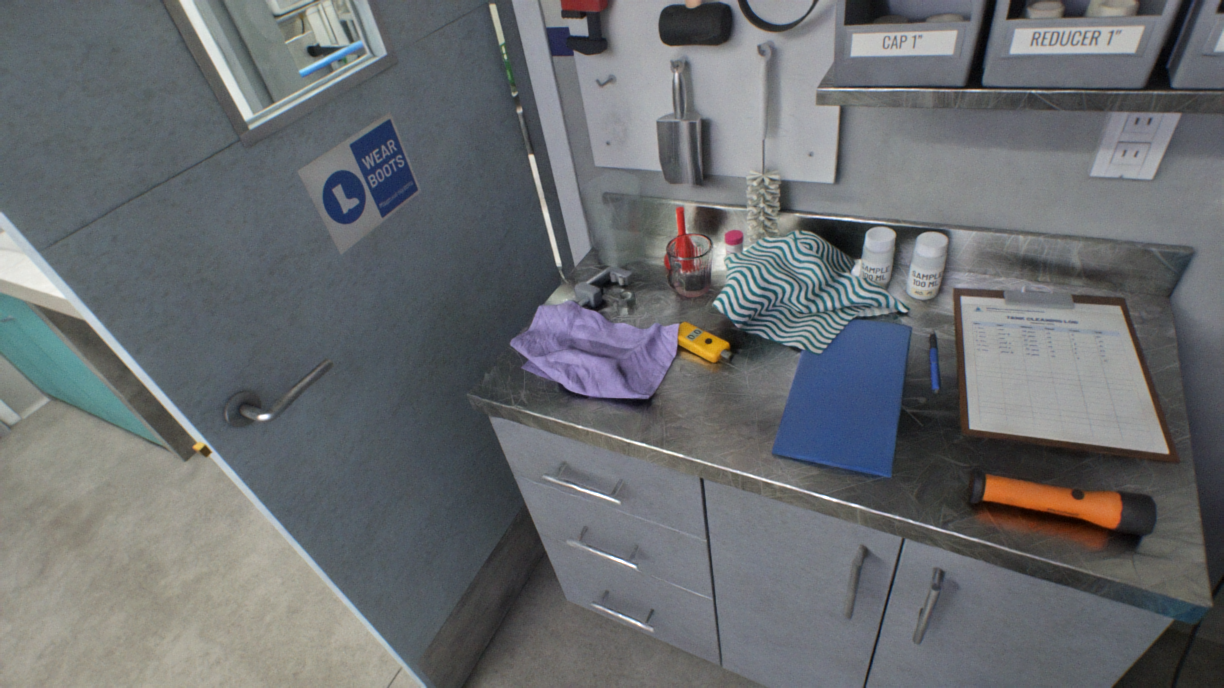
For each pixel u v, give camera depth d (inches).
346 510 43.60
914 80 28.57
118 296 28.89
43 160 25.58
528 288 57.41
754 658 50.39
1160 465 29.90
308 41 98.08
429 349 47.62
